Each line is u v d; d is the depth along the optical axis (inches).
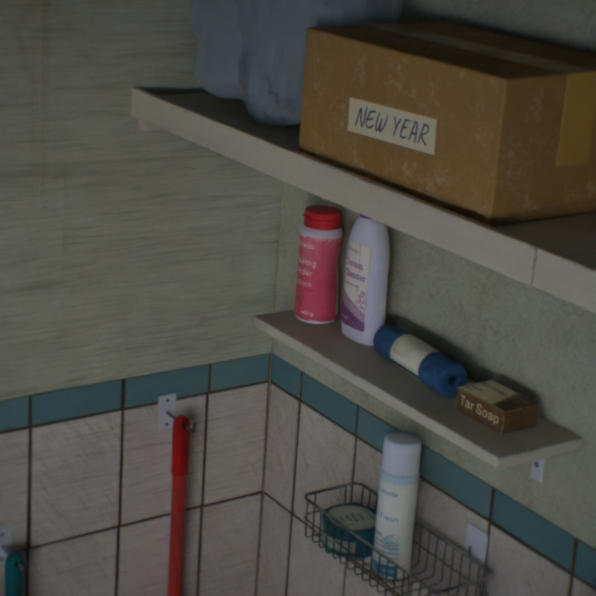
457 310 78.51
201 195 88.35
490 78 59.62
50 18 79.46
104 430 89.56
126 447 90.84
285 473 95.54
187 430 89.90
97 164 83.70
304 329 84.05
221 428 94.69
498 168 60.14
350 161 68.22
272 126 77.87
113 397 89.20
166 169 86.39
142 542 93.85
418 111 63.65
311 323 85.12
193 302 90.40
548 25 70.21
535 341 73.67
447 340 79.57
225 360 93.17
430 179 63.57
